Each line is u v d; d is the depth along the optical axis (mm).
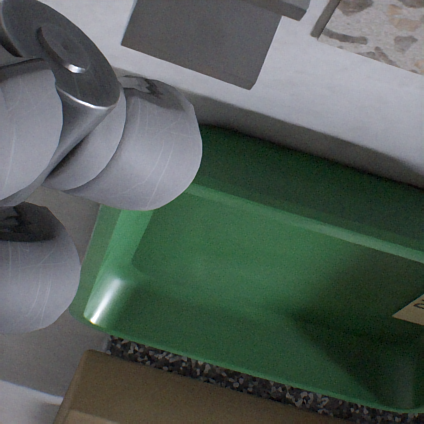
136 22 238
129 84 112
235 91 327
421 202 347
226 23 239
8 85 87
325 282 452
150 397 530
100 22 309
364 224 334
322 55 297
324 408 558
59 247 113
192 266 473
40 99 91
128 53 322
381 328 492
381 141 334
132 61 325
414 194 348
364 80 304
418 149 333
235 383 554
